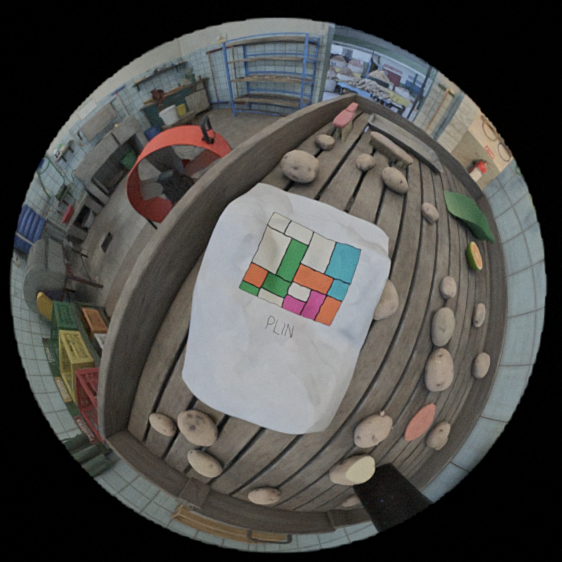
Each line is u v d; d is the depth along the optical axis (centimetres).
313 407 15.5
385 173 23.9
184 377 18.3
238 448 17.1
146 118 108.6
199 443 14.0
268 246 19.1
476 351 19.0
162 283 18.6
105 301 102.0
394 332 21.0
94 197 122.0
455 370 18.6
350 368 19.1
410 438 15.3
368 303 17.4
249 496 11.7
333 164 27.5
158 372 19.4
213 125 153.2
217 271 18.8
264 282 19.9
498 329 14.8
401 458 14.6
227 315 17.4
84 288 104.1
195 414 16.0
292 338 19.3
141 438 15.6
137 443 14.1
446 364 15.1
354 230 22.8
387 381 19.4
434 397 17.8
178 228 16.7
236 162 18.3
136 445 13.4
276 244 19.9
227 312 17.5
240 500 12.5
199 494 9.8
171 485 8.9
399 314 21.5
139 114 89.8
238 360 16.6
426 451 13.7
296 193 25.5
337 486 14.0
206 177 16.9
